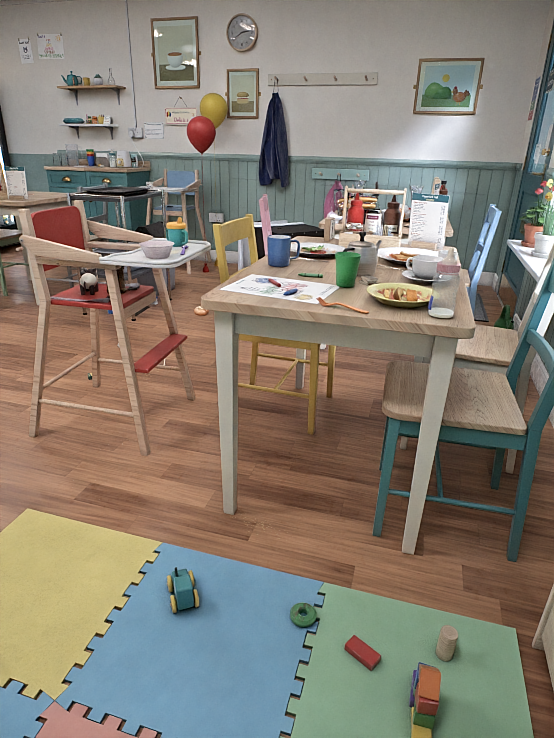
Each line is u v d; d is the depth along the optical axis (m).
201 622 1.253
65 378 2.552
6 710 1.044
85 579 1.368
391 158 4.325
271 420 2.207
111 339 3.071
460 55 3.892
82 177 4.756
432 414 1.283
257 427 2.149
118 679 1.113
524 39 3.738
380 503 1.507
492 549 1.517
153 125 4.803
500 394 1.488
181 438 2.056
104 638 1.205
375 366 2.777
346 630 1.241
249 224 2.183
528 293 3.090
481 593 1.364
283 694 1.091
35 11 4.694
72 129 5.057
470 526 1.609
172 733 1.012
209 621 1.256
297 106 4.375
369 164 4.387
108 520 1.599
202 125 4.129
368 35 4.015
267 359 2.835
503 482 1.827
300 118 4.407
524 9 3.668
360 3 3.944
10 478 1.786
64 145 5.151
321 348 2.984
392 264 1.749
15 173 3.358
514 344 1.877
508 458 1.858
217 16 4.273
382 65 4.070
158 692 1.088
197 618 1.263
